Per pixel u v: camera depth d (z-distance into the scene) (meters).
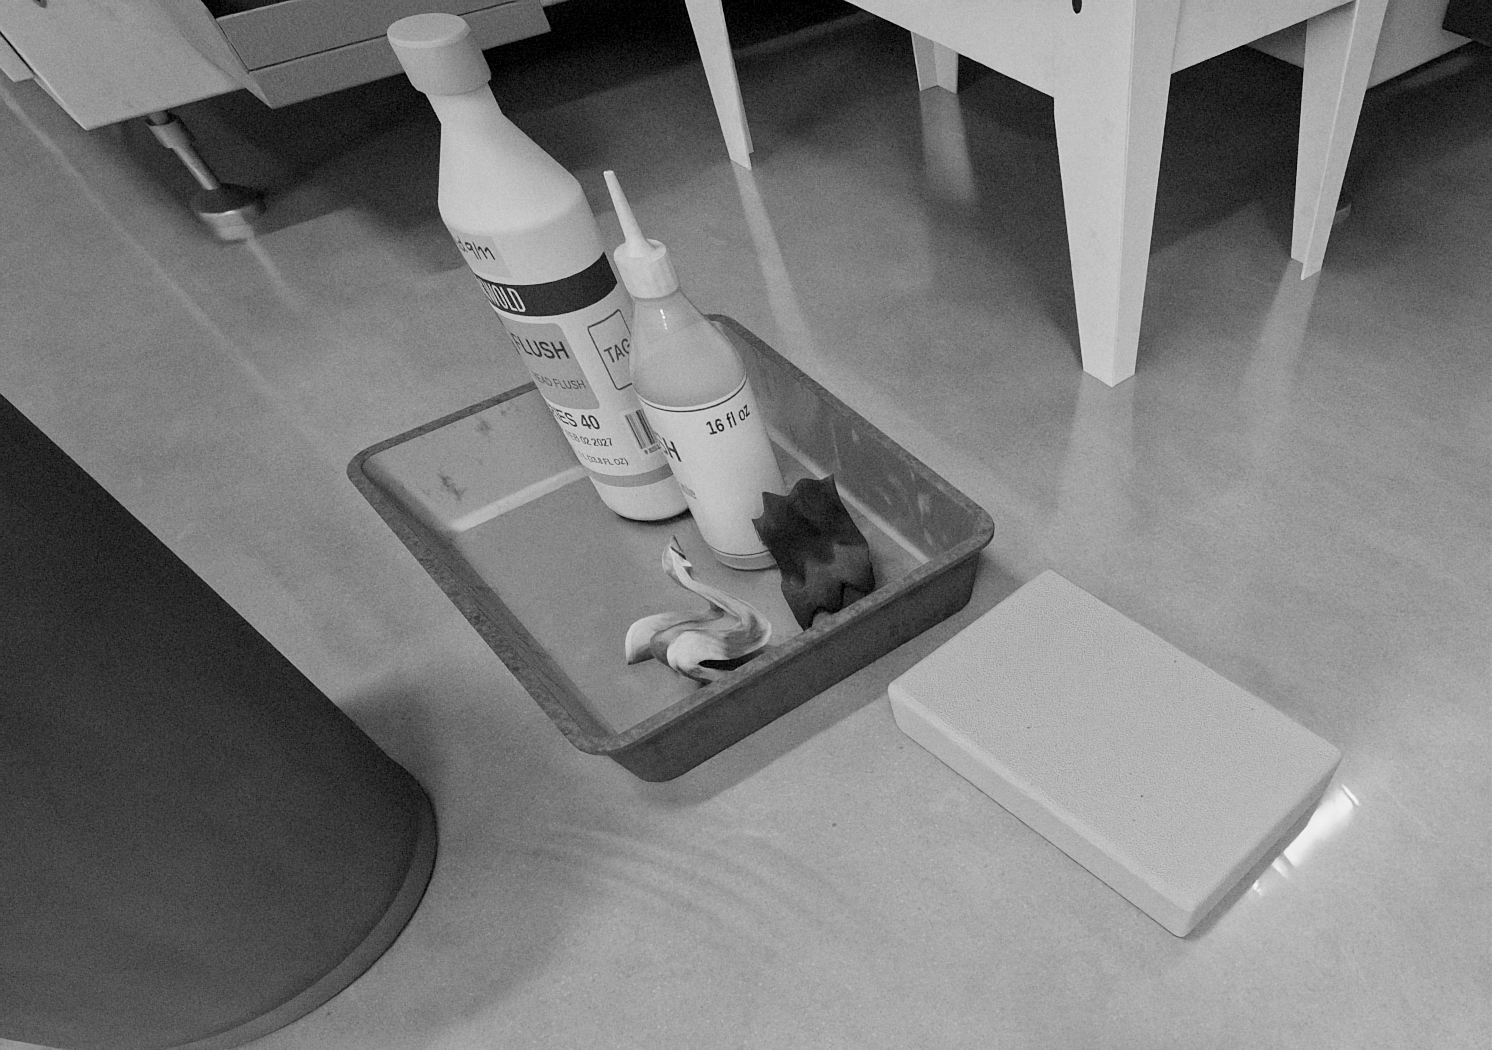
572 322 0.455
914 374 0.662
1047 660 0.472
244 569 0.552
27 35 0.597
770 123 0.855
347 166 0.800
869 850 0.461
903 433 0.628
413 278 0.713
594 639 0.523
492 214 0.410
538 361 0.472
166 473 0.594
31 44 0.600
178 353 0.659
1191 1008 0.422
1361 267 0.747
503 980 0.422
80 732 0.282
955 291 0.718
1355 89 0.625
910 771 0.486
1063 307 0.709
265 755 0.347
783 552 0.542
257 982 0.379
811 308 0.702
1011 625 0.484
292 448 0.609
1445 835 0.472
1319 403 0.654
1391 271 0.745
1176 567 0.567
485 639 0.447
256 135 0.825
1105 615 0.489
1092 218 0.572
